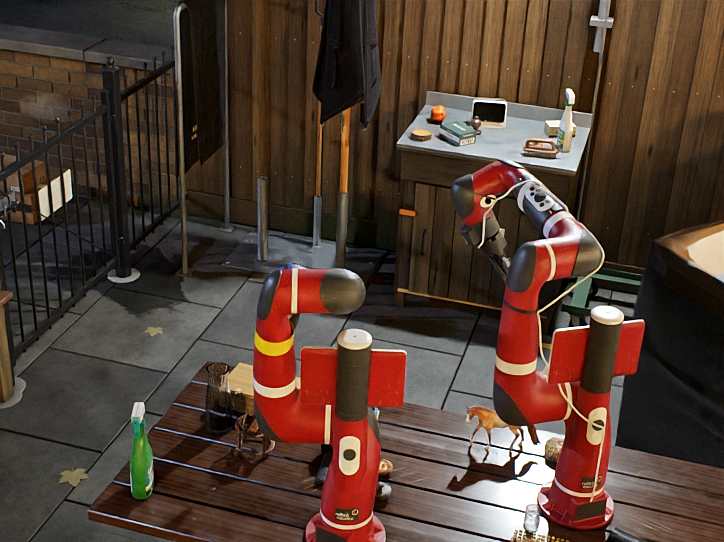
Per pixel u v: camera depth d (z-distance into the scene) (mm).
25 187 6041
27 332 5129
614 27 5163
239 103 5901
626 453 3276
